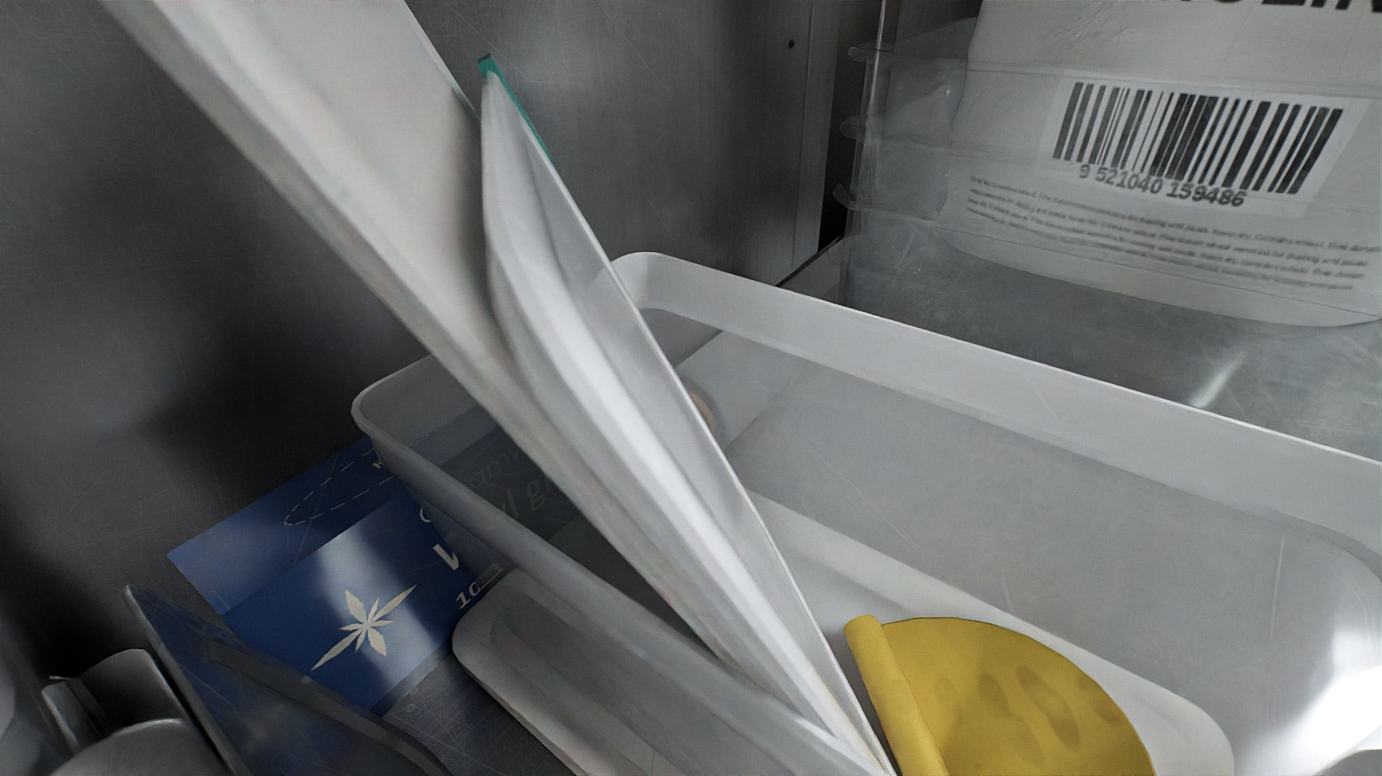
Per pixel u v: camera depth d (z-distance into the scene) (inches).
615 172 17.89
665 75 18.18
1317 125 8.35
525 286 2.52
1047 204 11.07
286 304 11.94
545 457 3.79
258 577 9.12
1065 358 18.69
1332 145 8.36
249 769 4.88
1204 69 8.81
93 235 9.39
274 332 11.94
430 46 7.66
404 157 3.42
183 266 10.43
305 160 2.23
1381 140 8.11
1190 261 10.02
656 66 17.75
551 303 2.55
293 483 10.75
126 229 9.68
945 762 9.73
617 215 18.59
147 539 11.41
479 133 8.00
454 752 11.30
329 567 9.80
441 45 12.62
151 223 9.90
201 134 10.02
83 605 10.96
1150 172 9.68
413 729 11.66
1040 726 9.82
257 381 12.00
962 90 41.64
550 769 11.01
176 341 10.71
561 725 10.83
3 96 8.22
